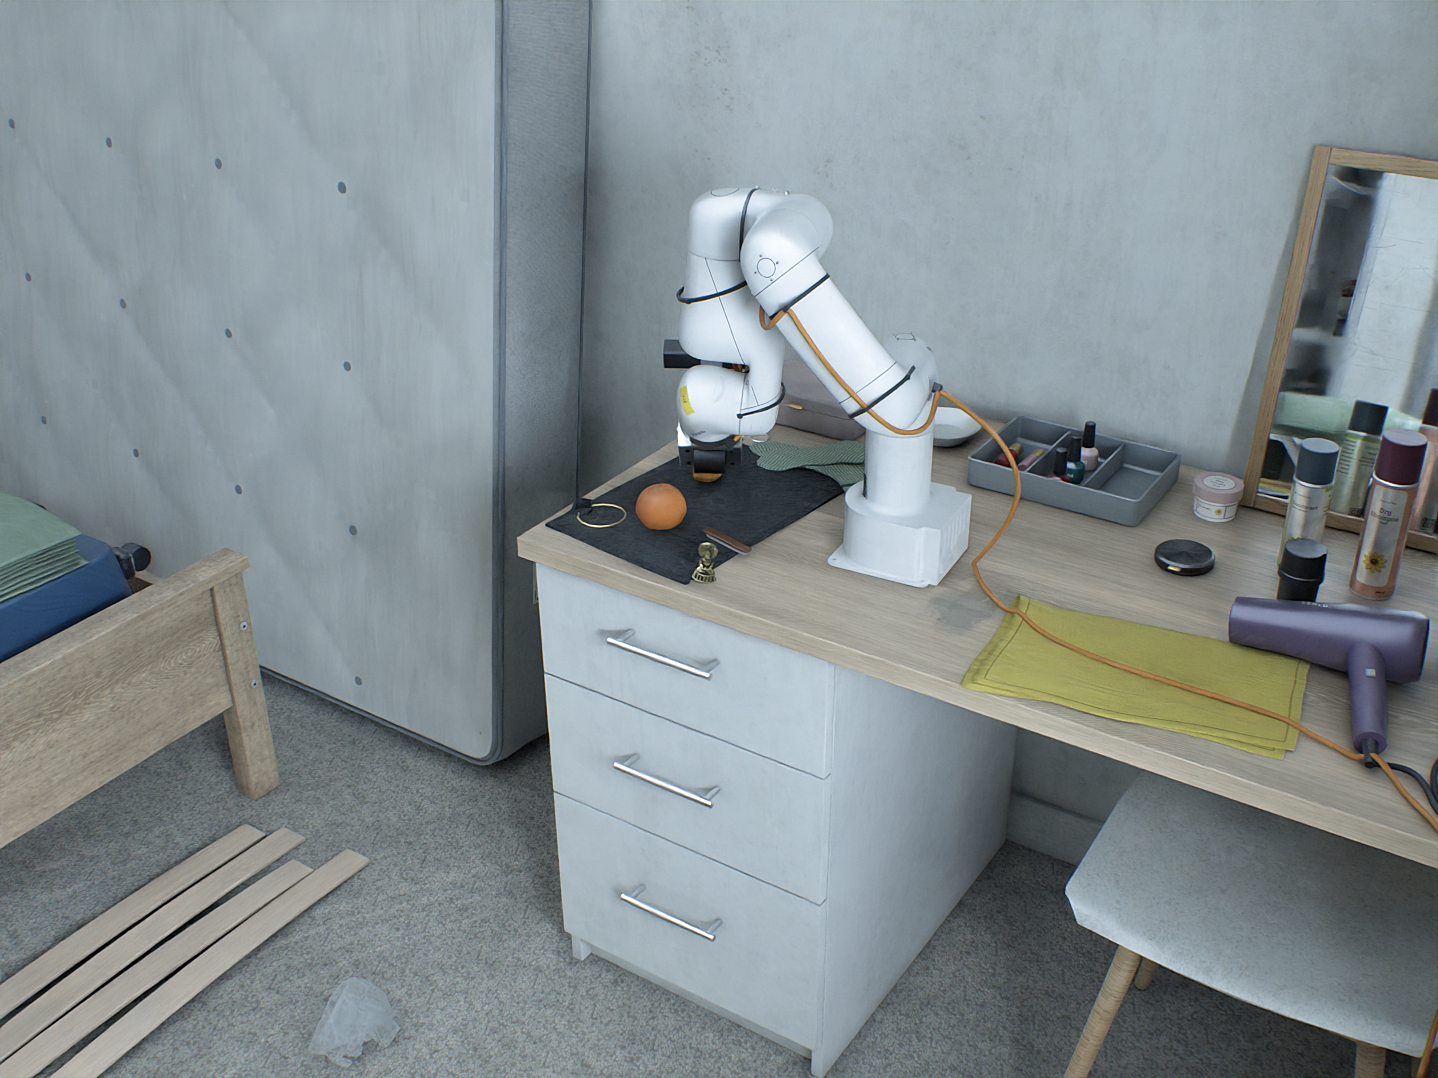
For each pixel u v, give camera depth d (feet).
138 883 8.143
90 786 7.758
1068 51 6.466
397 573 8.707
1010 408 7.339
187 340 9.139
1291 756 4.969
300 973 7.552
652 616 6.225
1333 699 5.252
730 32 7.346
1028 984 7.446
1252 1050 7.053
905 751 6.723
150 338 9.351
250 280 8.679
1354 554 6.150
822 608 5.820
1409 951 5.507
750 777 6.293
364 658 9.117
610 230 8.264
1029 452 6.997
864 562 6.038
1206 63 6.168
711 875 6.690
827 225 5.597
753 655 5.996
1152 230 6.584
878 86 7.028
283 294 8.563
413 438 8.319
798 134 7.369
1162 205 6.514
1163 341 6.765
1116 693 5.279
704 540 6.279
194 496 9.556
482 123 7.399
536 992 7.432
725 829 6.513
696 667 6.204
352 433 8.563
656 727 6.491
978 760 7.621
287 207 8.322
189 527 9.711
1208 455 6.867
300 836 8.440
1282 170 6.174
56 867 8.258
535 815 8.631
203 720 8.297
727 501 6.586
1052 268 6.919
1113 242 6.705
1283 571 5.566
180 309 9.086
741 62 7.381
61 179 9.379
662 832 6.756
